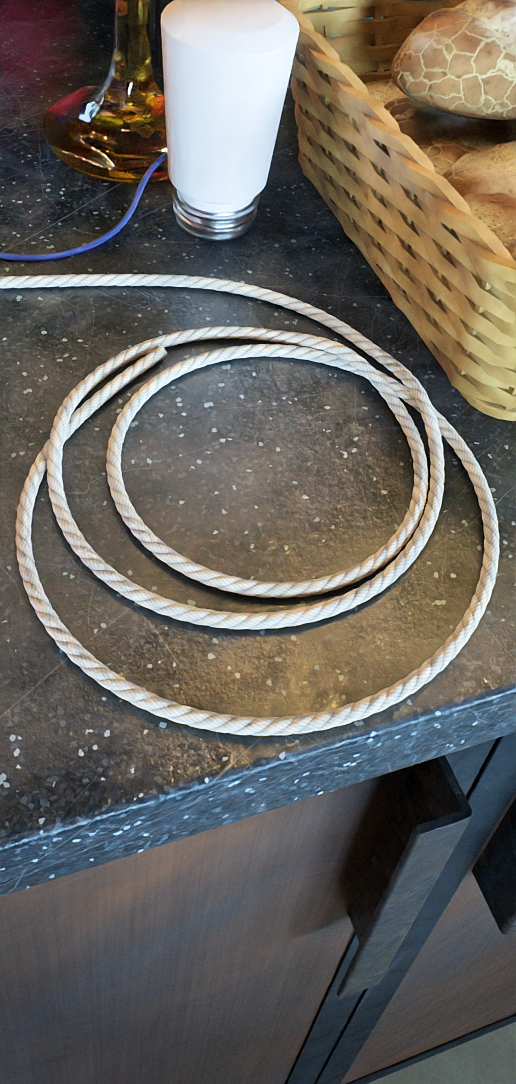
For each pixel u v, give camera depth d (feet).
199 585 1.142
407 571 1.178
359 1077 2.907
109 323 1.445
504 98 1.539
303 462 1.286
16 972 1.431
